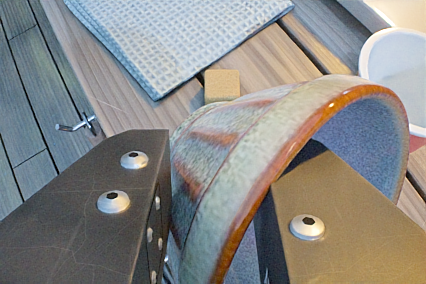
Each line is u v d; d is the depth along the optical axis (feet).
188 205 0.293
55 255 0.178
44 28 4.715
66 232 0.194
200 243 0.257
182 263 0.272
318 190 0.235
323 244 0.191
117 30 1.102
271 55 1.087
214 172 0.281
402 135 0.382
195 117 0.416
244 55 1.088
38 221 0.201
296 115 0.260
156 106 1.022
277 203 0.222
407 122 0.366
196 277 0.259
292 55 1.087
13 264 0.170
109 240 0.190
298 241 0.193
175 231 0.305
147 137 0.296
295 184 0.241
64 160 3.931
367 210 0.217
